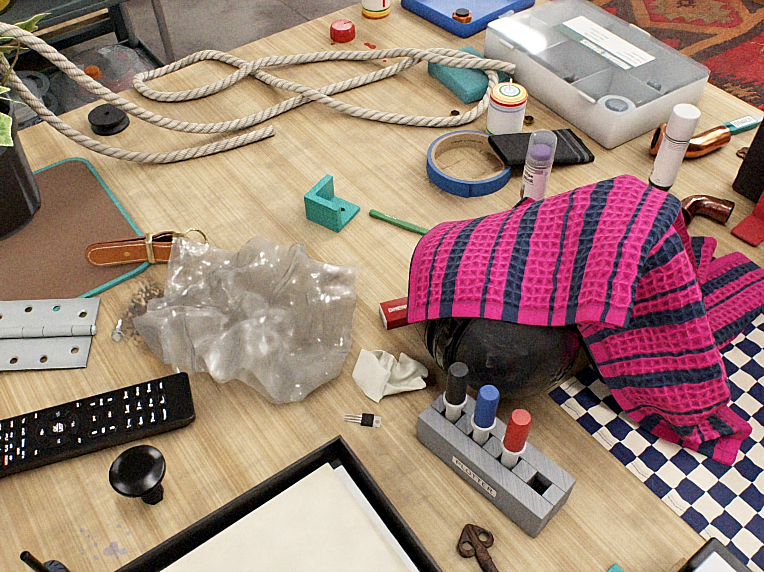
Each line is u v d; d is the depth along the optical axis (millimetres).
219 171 737
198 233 675
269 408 543
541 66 782
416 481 501
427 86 837
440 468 507
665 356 472
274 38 920
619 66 766
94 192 712
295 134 778
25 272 639
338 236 669
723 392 465
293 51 897
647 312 464
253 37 2396
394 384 553
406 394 550
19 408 546
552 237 469
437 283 491
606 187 468
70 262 646
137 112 679
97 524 482
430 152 724
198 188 719
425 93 827
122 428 512
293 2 2561
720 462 503
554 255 464
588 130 761
